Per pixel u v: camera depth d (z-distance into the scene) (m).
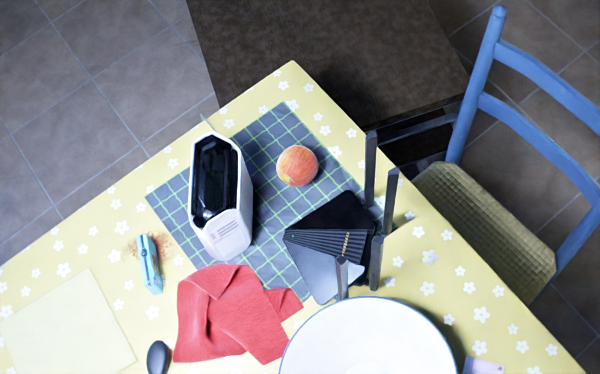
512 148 2.058
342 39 1.745
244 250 1.201
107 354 1.141
